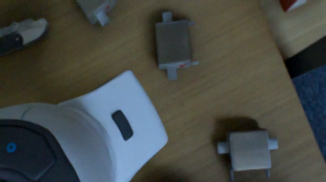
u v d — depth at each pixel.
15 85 0.505
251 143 0.465
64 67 0.506
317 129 1.369
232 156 0.465
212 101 0.500
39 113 0.161
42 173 0.140
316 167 0.491
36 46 0.510
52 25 0.512
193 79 0.503
